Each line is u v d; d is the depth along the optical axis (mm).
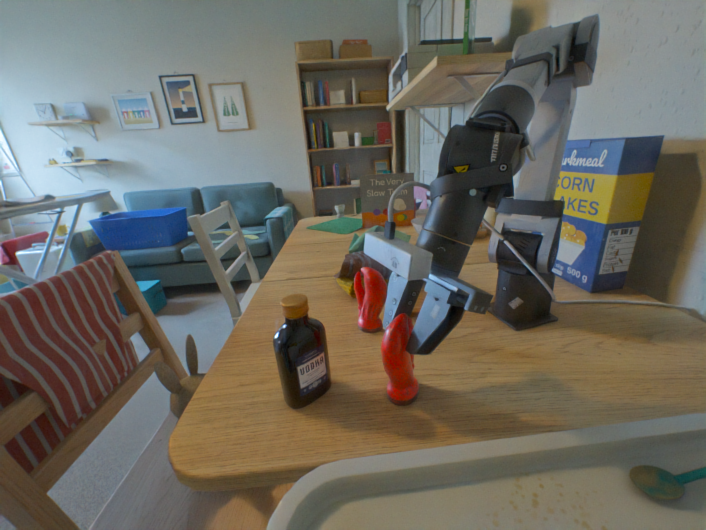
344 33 2587
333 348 480
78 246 2217
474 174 292
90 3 2397
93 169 2812
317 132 2609
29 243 2491
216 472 301
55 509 442
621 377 386
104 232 2242
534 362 422
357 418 352
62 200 1516
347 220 1377
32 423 495
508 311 512
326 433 336
